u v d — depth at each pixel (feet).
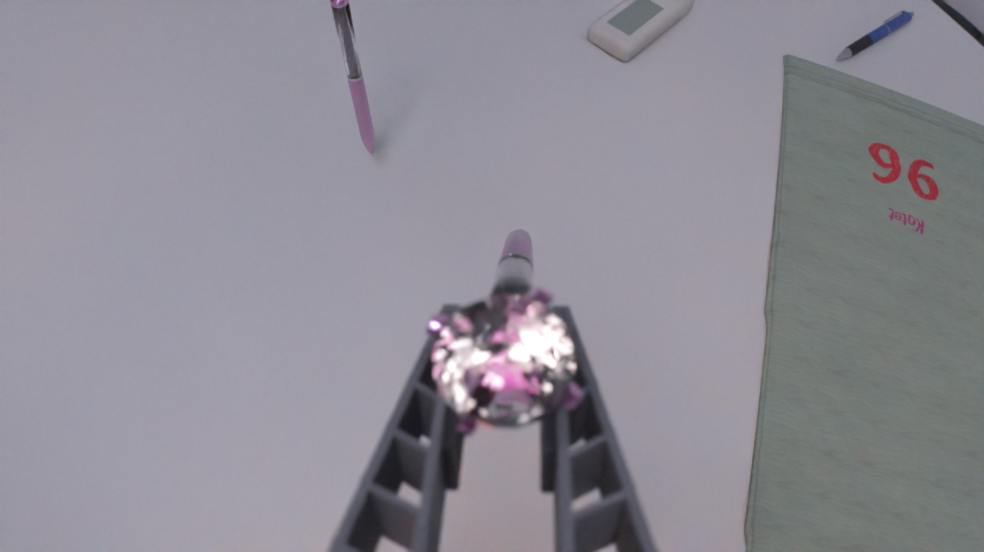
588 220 1.186
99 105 1.337
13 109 1.344
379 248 1.153
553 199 1.209
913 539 0.874
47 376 1.016
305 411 1.004
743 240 1.169
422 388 0.308
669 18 1.411
